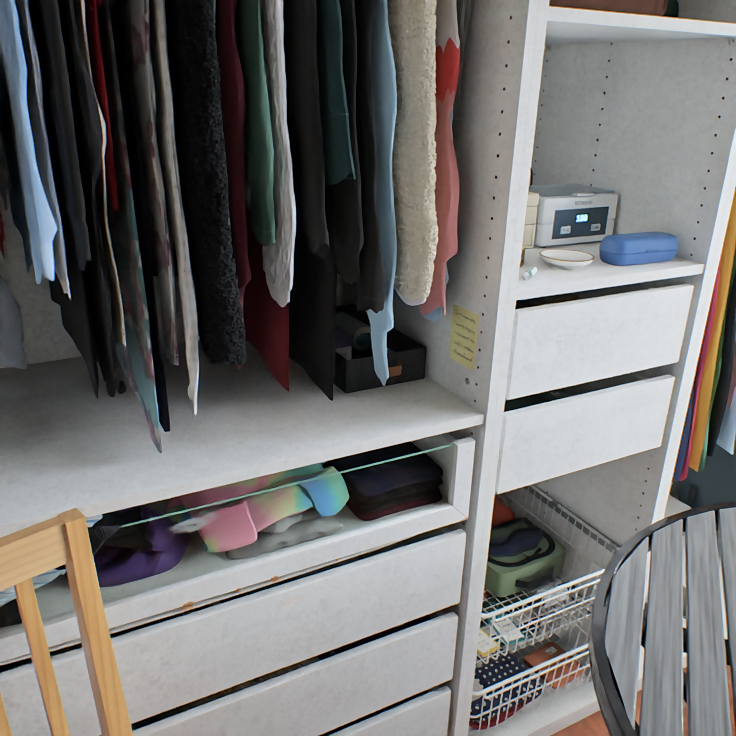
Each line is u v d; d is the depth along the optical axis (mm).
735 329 1674
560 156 1660
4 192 912
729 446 1764
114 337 1011
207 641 1109
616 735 913
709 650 1033
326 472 1225
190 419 1178
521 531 1828
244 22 955
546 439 1331
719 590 1158
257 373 1367
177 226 957
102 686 887
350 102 989
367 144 1013
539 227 1446
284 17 995
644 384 1415
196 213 945
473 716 1559
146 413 1088
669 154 1402
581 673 1772
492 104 1088
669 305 1367
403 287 1122
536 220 1451
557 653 1822
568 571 1863
